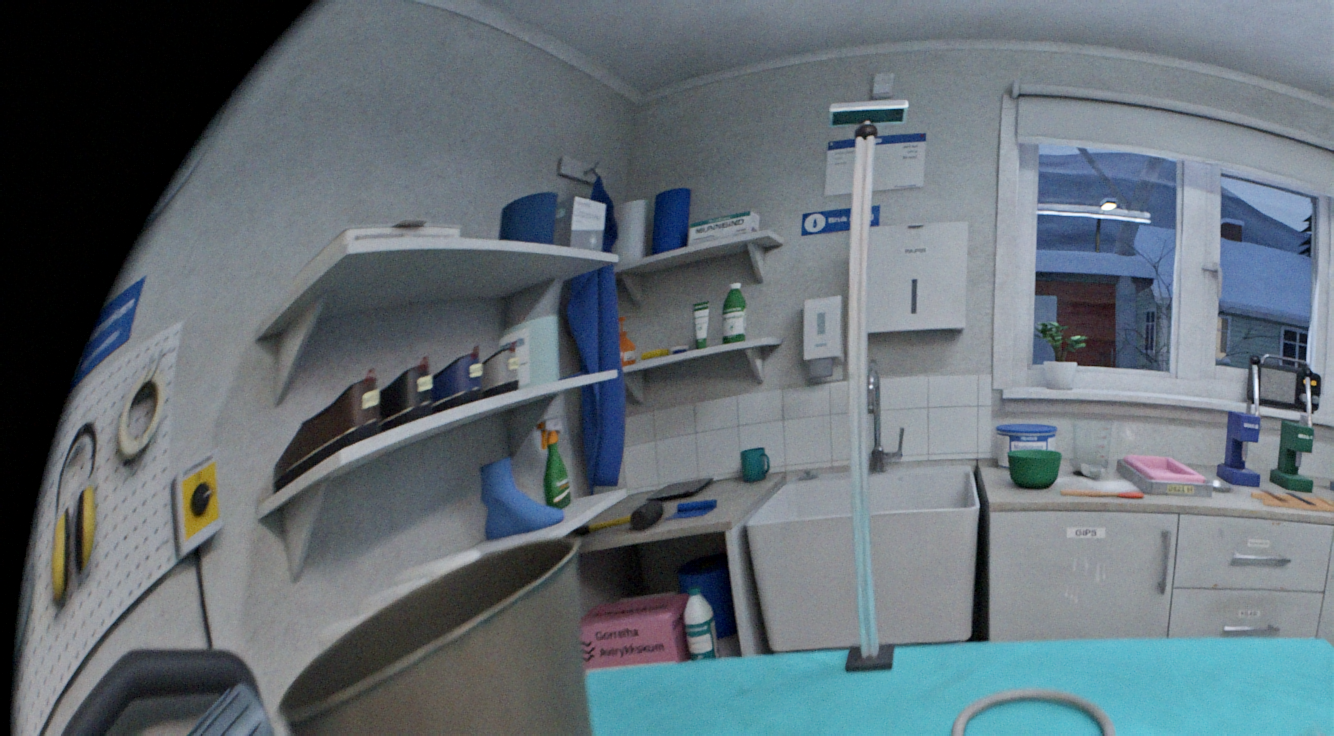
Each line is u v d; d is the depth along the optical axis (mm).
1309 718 799
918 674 863
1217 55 1221
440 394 635
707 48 928
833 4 864
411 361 682
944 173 1520
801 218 1529
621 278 1453
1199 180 1682
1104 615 1699
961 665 886
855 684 838
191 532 196
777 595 1586
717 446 1872
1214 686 859
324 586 581
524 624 303
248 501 335
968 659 901
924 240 1545
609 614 1597
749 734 735
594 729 734
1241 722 786
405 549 814
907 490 1947
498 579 395
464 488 991
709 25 792
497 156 635
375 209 354
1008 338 1839
